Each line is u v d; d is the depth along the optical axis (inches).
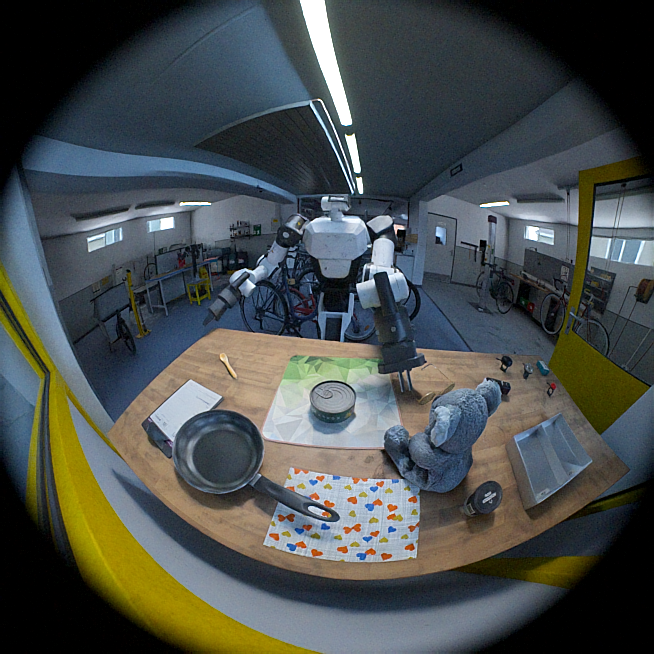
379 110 34.01
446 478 8.16
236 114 29.22
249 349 25.92
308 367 22.78
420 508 8.05
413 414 16.36
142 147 19.14
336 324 40.02
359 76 16.02
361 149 74.64
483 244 126.96
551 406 11.49
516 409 13.86
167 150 31.61
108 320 53.44
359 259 34.09
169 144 28.30
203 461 10.52
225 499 8.22
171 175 46.76
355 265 34.44
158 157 32.34
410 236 174.16
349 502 9.28
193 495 7.46
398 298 17.73
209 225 235.93
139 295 148.45
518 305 153.27
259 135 42.84
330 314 39.25
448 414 7.66
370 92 23.43
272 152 62.03
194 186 75.75
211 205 221.08
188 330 97.03
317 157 74.00
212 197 186.57
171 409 14.40
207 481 8.98
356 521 7.85
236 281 30.58
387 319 17.56
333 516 7.16
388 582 6.21
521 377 18.40
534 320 119.97
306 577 7.62
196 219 233.03
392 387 19.73
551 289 99.99
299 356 24.72
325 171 98.16
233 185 99.14
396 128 45.73
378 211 435.41
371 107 32.74
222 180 85.05
